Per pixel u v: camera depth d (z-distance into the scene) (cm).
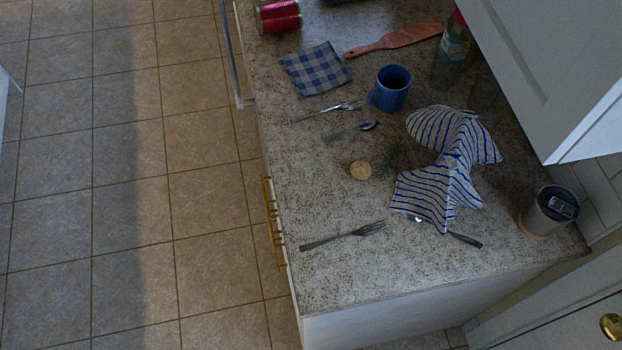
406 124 114.5
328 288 95.6
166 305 183.8
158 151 218.4
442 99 119.5
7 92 219.9
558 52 51.7
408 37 129.2
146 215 202.5
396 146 108.3
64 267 191.1
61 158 216.2
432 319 151.1
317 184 107.4
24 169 213.3
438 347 176.6
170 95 234.4
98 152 217.9
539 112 55.8
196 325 180.1
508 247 100.2
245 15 133.9
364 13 134.6
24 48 249.1
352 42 129.0
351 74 123.5
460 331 179.5
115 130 224.0
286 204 104.9
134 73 241.2
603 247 96.7
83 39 252.5
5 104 215.9
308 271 97.4
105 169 213.5
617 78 43.3
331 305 94.0
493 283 118.5
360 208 104.5
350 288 95.7
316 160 110.5
